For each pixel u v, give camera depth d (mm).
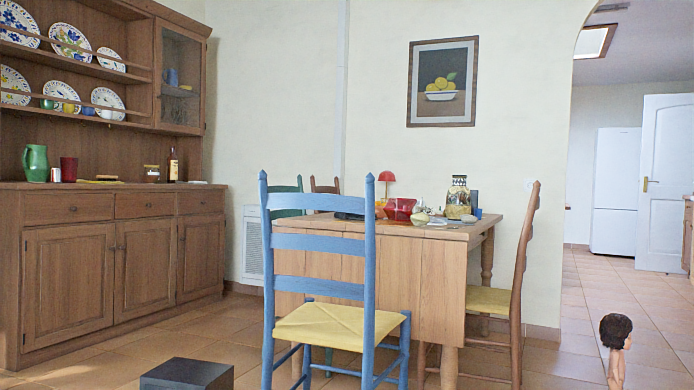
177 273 3098
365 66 3354
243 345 2641
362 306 1941
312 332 1533
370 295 1424
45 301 2313
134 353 2485
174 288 3080
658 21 4365
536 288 2930
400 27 3245
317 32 3501
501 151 2996
